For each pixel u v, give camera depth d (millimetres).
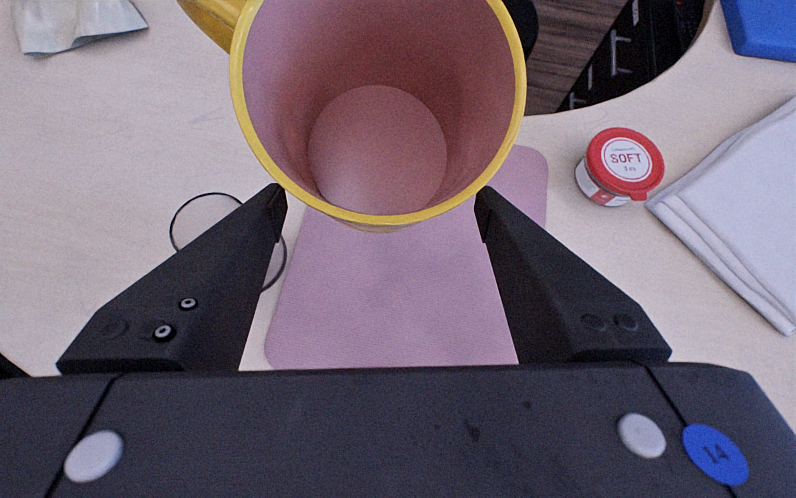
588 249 436
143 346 66
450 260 414
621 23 888
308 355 369
